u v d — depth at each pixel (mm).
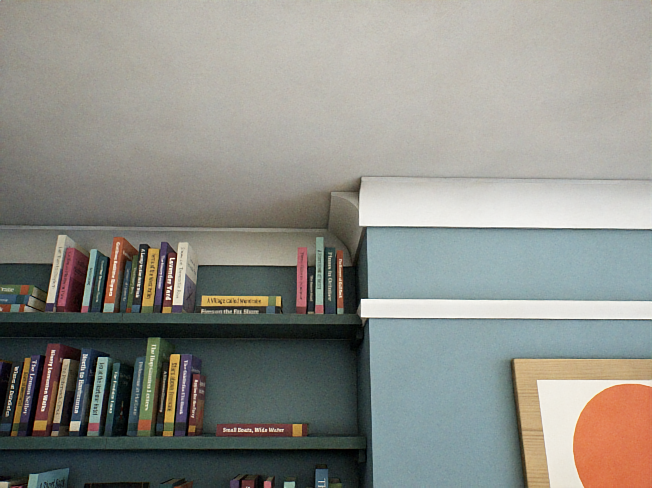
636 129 1089
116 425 1392
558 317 1289
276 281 1695
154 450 1519
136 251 1624
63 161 1228
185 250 1508
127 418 1476
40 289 1510
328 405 1574
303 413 1564
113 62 887
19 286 1460
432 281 1315
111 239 1679
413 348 1259
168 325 1403
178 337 1610
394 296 1300
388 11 775
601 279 1330
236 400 1571
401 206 1355
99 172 1283
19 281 1671
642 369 1234
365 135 1114
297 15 783
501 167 1255
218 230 1649
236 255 1704
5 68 902
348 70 906
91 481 1488
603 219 1369
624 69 903
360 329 1411
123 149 1173
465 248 1347
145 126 1081
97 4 763
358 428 1533
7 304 1424
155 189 1378
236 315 1384
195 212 1531
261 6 766
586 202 1363
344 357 1621
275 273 1703
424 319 1283
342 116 1044
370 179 1301
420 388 1229
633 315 1294
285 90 962
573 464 1161
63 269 1492
